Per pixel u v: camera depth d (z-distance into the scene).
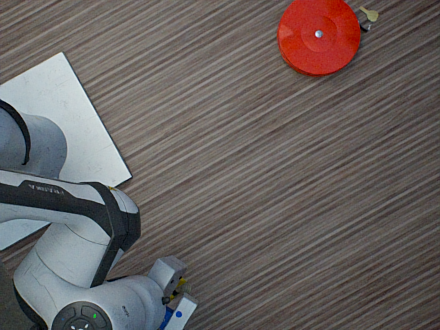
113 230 0.601
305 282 1.030
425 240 1.028
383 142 1.045
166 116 1.065
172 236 1.047
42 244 0.628
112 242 0.605
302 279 1.031
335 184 1.042
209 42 1.073
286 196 1.044
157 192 1.055
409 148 1.042
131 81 1.074
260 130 1.056
